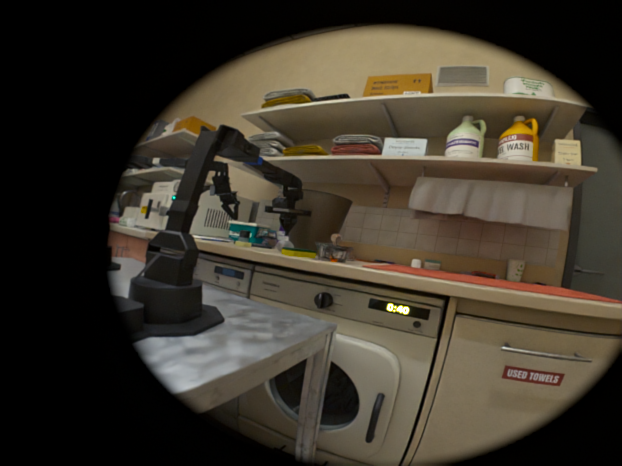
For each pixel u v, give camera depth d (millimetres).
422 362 575
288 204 763
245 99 1685
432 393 537
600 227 1057
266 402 652
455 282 537
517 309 522
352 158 938
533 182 893
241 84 1737
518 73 1107
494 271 1059
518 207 784
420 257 1160
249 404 671
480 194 833
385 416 548
